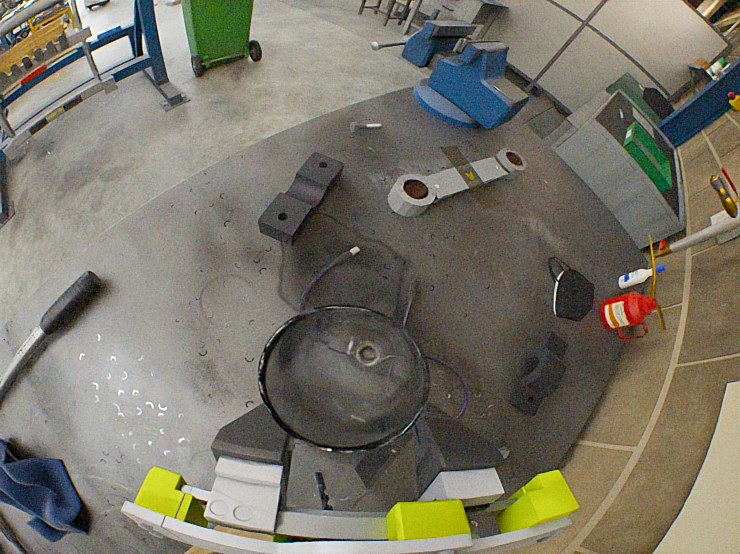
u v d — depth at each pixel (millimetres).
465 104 549
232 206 402
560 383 427
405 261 437
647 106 1122
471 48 424
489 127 551
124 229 345
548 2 1608
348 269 411
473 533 79
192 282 350
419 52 522
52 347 252
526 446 372
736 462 98
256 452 83
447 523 62
